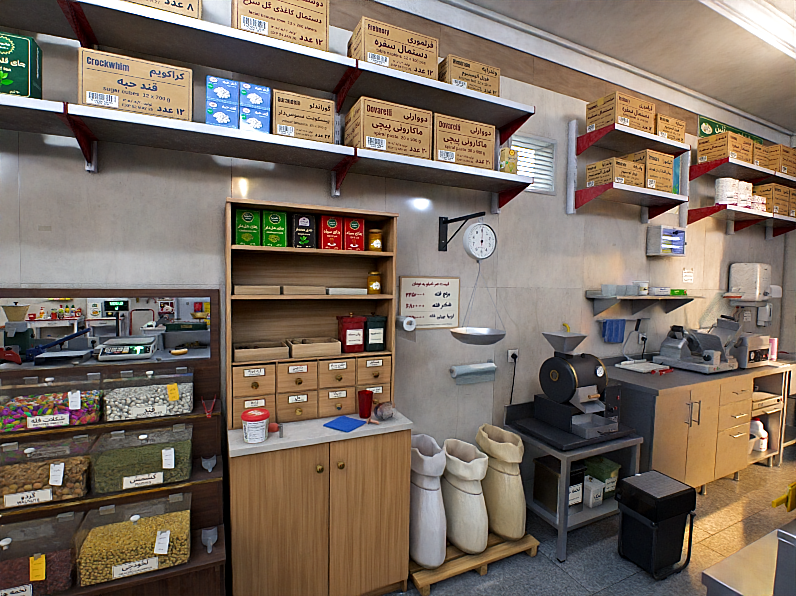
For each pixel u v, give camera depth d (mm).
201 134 1561
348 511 1783
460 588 1983
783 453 3600
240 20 1595
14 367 1587
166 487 1489
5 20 1448
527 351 2783
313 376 1891
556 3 2382
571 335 2520
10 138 1560
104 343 1717
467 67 2068
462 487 2155
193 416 1707
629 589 1978
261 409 1700
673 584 2008
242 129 1618
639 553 2104
